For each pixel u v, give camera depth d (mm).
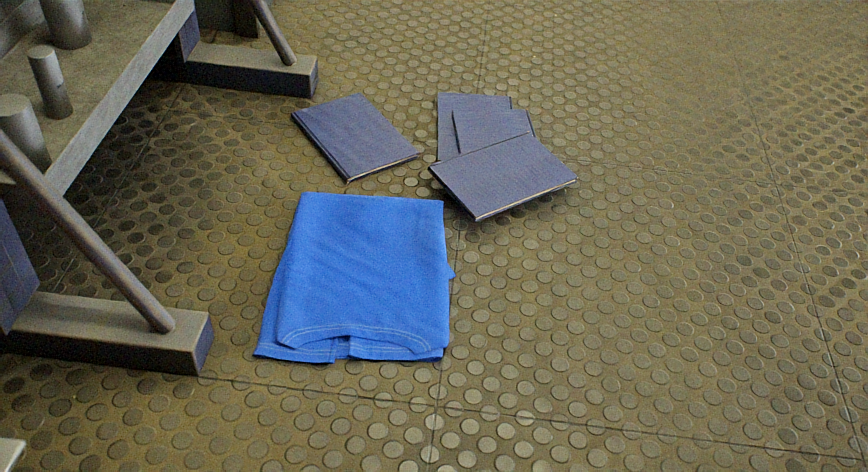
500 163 1182
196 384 895
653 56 1511
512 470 849
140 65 1029
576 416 905
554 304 1028
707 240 1142
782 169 1282
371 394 905
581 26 1574
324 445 853
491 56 1464
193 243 1055
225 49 1318
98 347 880
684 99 1410
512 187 1144
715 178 1250
